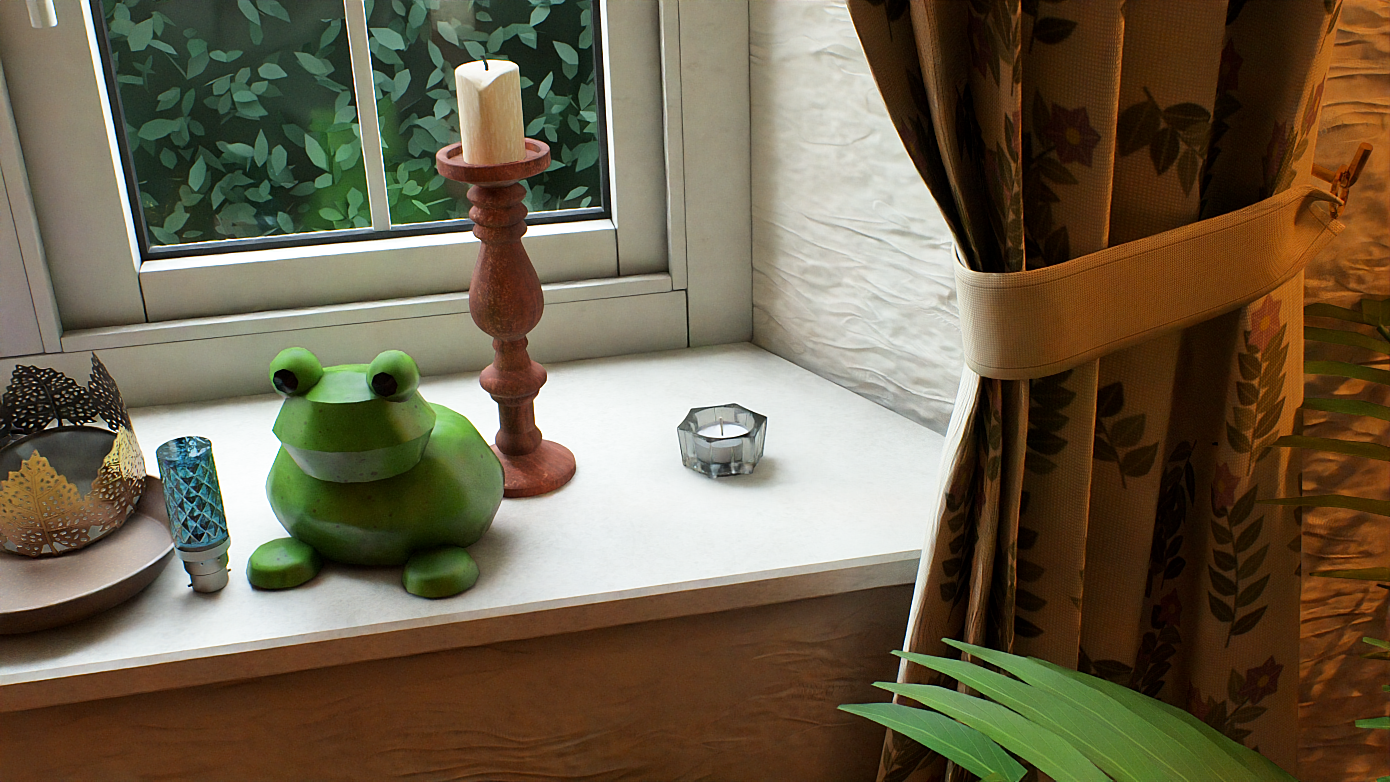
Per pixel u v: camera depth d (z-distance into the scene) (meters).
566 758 0.923
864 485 0.962
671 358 1.170
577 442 1.034
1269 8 0.734
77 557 0.896
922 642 0.833
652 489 0.966
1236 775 0.685
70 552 0.902
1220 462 0.810
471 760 0.907
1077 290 0.713
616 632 0.895
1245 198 0.781
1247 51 0.759
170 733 0.853
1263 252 0.744
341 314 1.116
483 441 0.902
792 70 1.067
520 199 0.904
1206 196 0.805
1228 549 0.829
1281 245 0.751
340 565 0.888
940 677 0.874
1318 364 0.857
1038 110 0.718
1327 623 1.013
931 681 0.864
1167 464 0.877
